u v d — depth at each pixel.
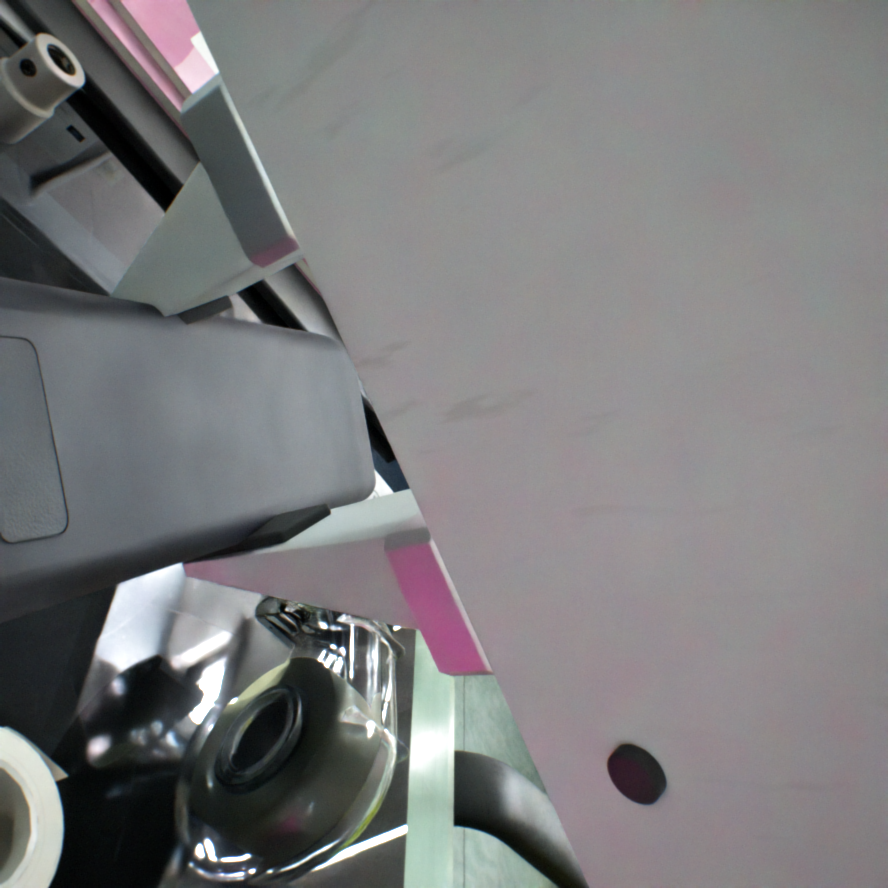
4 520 0.113
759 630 0.094
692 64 0.078
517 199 0.092
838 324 0.078
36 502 0.118
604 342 0.092
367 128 0.100
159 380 0.149
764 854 0.104
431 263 0.101
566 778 0.119
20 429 0.118
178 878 0.332
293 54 0.102
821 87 0.073
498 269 0.096
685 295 0.085
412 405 0.111
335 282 0.111
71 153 0.453
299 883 0.374
